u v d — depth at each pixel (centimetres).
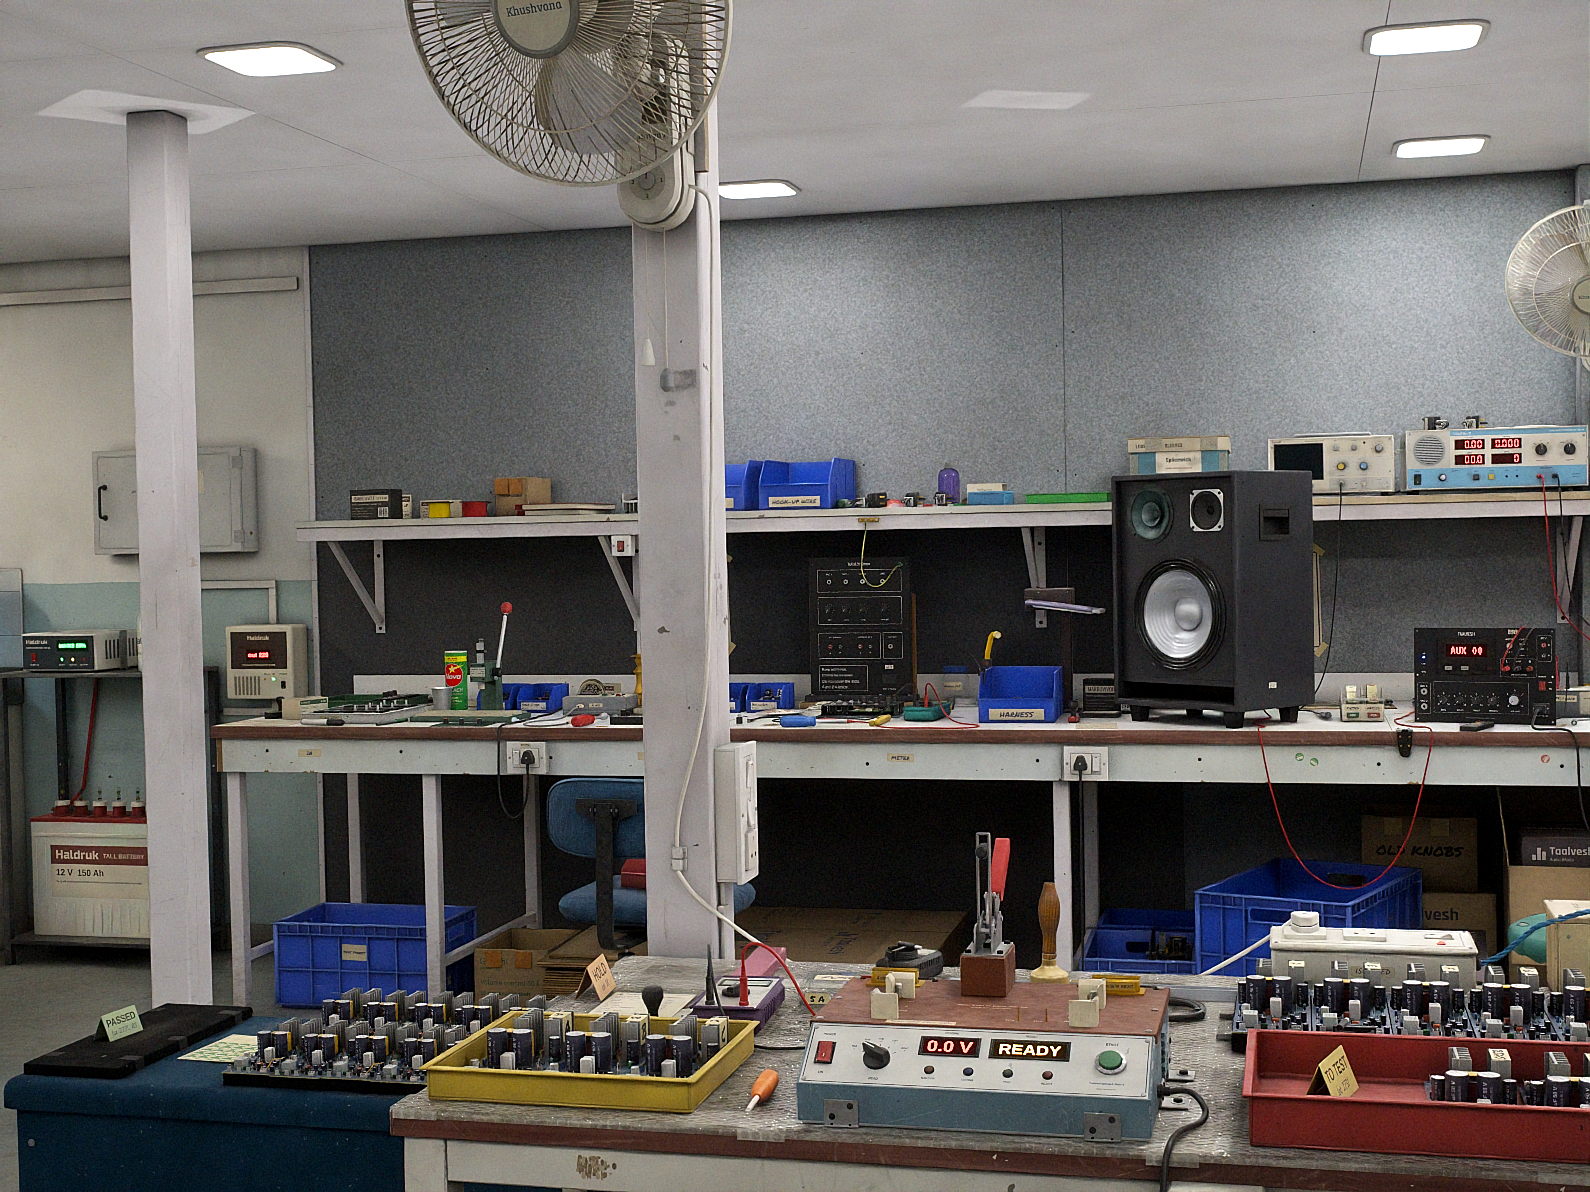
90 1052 324.8
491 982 563.7
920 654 606.6
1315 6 377.6
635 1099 200.0
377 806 652.5
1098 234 589.2
